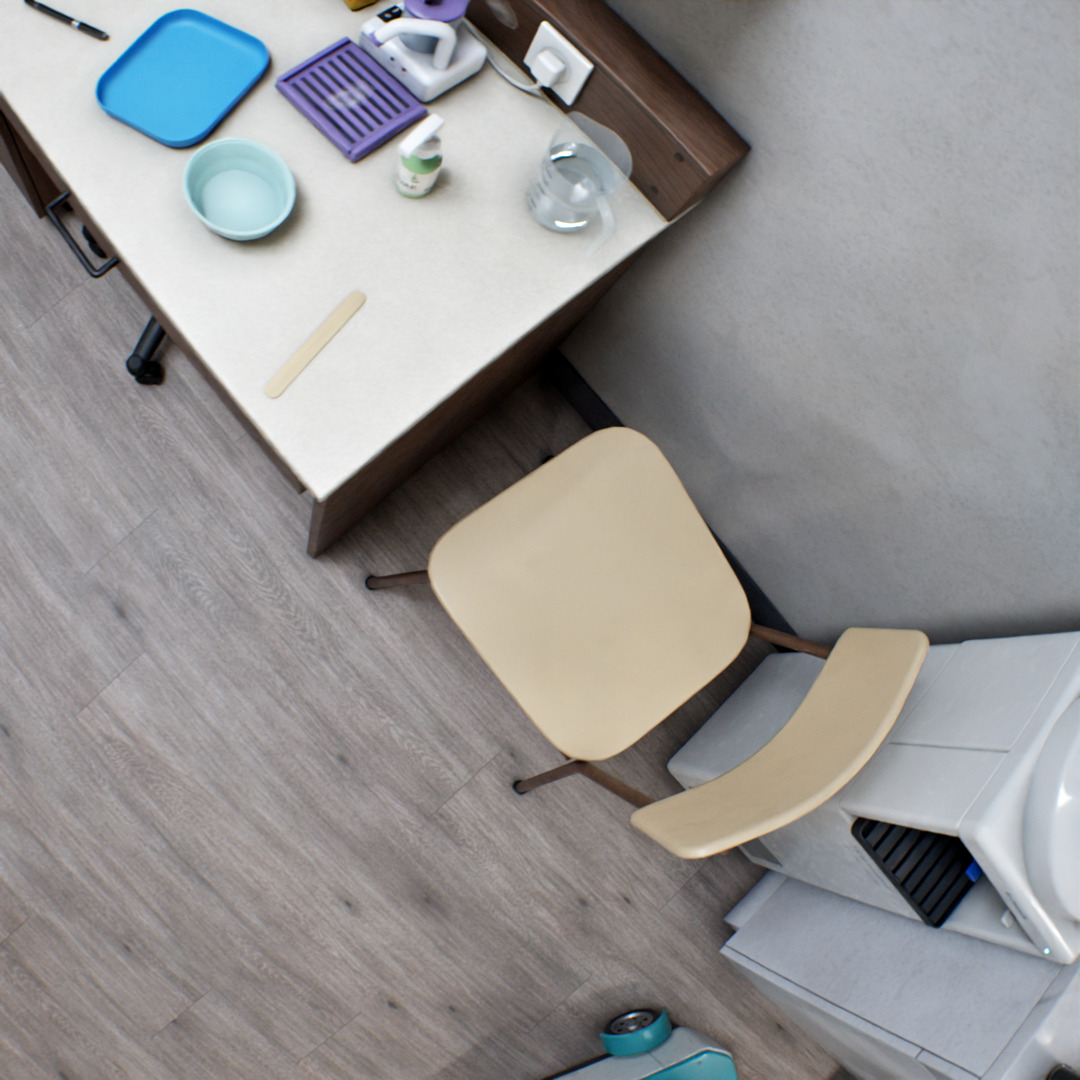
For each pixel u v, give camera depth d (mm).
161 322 980
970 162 728
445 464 1715
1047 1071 882
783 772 1022
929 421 1039
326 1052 1492
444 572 1229
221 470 1605
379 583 1545
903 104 741
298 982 1504
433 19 866
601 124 994
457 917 1601
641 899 1696
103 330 1575
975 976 1058
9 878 1382
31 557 1487
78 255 928
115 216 873
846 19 713
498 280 976
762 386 1272
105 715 1488
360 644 1629
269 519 1617
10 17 861
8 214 1542
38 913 1387
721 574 1327
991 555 1104
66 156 864
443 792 1630
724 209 1065
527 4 915
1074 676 935
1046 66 586
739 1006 1716
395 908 1575
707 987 1704
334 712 1600
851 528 1338
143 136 892
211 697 1546
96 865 1438
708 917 1726
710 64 895
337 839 1567
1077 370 790
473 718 1664
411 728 1632
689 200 983
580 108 999
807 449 1292
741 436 1409
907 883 1110
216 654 1559
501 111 1008
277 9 954
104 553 1527
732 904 1743
